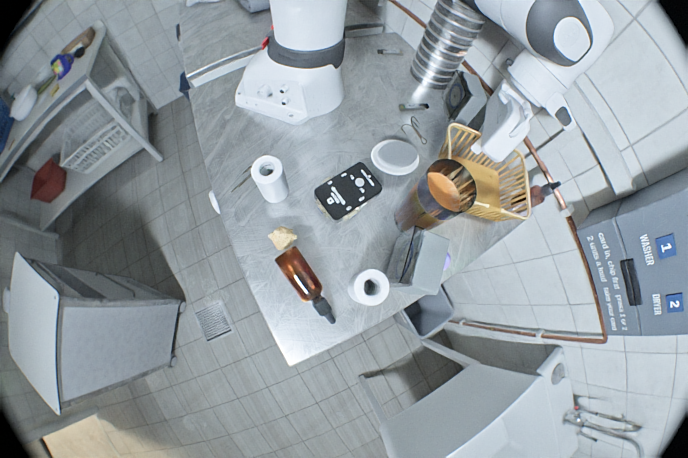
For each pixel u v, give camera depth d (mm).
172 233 1268
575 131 286
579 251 363
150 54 1027
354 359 1216
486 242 400
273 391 1124
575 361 440
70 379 344
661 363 160
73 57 519
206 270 1244
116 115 835
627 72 147
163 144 1399
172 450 907
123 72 951
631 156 207
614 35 132
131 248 1208
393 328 1277
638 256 189
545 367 463
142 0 657
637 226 184
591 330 379
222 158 387
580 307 409
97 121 1127
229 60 463
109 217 1229
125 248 1201
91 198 1236
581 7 95
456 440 425
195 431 984
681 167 113
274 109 410
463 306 1000
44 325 311
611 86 189
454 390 661
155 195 1309
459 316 1070
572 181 353
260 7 493
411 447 485
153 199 1301
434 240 284
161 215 1284
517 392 456
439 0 290
